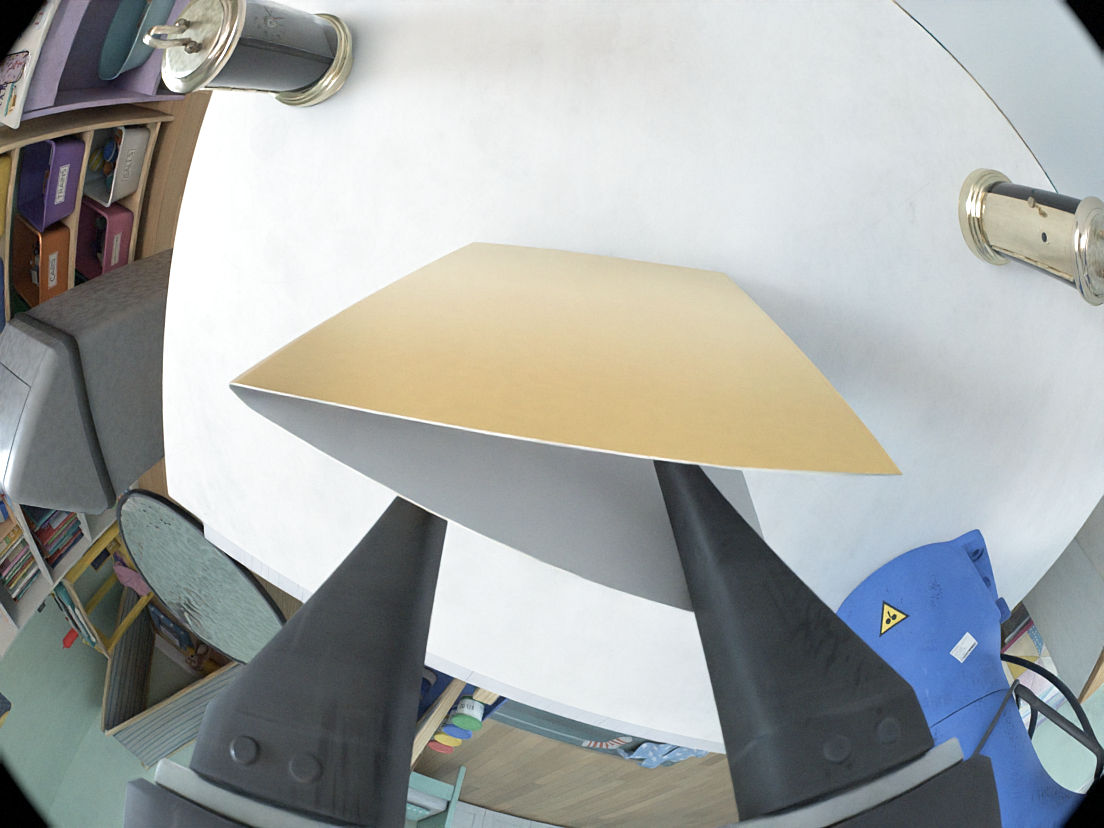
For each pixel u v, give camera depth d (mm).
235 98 204
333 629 64
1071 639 561
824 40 161
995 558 289
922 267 206
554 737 1903
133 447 722
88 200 822
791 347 129
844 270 217
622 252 231
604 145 208
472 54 191
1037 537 274
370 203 232
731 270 227
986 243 178
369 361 95
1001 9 71
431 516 90
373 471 87
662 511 117
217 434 321
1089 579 456
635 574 95
